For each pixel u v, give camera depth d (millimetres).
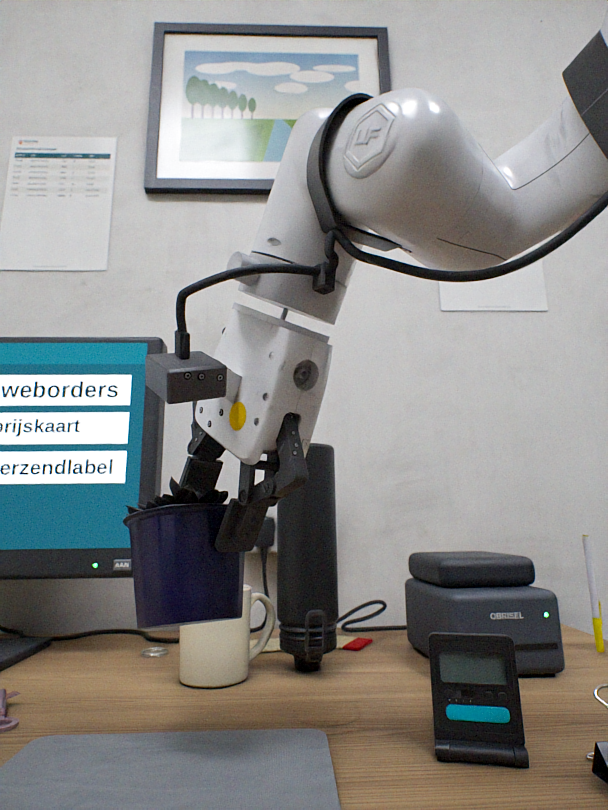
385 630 800
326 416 926
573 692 503
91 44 1088
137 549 370
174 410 919
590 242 1023
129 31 1099
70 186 1009
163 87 1054
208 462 422
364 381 943
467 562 597
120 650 693
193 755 368
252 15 1119
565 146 312
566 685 525
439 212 285
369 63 1085
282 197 338
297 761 356
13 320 946
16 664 630
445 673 387
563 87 1105
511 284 994
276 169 1020
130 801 308
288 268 320
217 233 1000
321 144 298
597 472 920
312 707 471
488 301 984
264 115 1048
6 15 1097
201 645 533
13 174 1011
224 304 967
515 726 366
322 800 306
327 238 312
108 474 678
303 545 585
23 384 701
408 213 279
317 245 334
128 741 393
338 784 332
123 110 1055
